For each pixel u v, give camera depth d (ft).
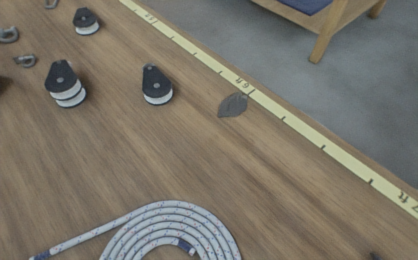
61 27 1.842
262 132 1.275
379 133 4.436
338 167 1.156
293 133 1.270
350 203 1.056
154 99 1.366
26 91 1.458
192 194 1.085
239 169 1.153
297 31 6.275
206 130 1.285
